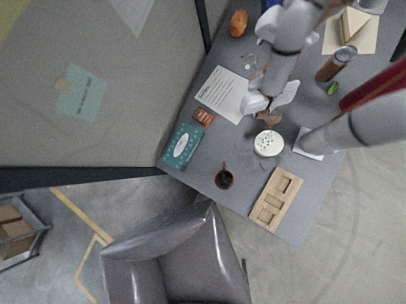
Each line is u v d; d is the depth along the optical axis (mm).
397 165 979
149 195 1478
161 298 768
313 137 424
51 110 301
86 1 278
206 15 624
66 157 367
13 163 283
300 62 560
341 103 490
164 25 464
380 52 493
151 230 693
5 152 267
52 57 269
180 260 816
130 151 574
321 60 541
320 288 1007
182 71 660
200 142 633
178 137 598
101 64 348
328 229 1038
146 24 408
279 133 548
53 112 305
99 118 401
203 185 604
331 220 1040
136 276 725
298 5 238
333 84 505
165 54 521
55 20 253
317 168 500
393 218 951
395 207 955
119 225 1531
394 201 960
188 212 773
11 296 1842
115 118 447
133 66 427
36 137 297
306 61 555
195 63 732
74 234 1686
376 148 1022
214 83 649
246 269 1040
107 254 700
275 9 366
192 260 796
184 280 791
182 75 674
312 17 238
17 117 262
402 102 205
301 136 516
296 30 252
